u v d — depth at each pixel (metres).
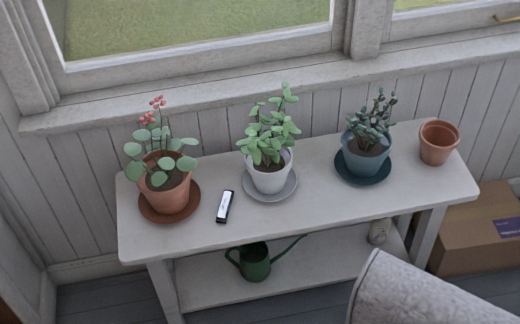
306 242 1.883
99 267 2.006
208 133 1.629
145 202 1.484
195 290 1.785
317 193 1.490
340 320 1.910
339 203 1.465
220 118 1.594
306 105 1.622
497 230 1.881
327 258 1.840
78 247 1.922
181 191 1.385
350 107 1.664
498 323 1.216
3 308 1.598
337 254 1.848
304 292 1.983
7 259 1.666
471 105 1.764
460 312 1.236
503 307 1.915
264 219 1.443
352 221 1.441
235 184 1.521
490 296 1.943
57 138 1.529
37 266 1.927
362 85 1.605
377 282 1.295
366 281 1.303
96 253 1.969
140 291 2.012
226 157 1.586
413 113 1.739
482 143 1.925
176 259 1.862
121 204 1.494
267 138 1.378
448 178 1.503
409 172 1.523
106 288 2.026
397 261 1.335
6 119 1.445
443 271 1.953
